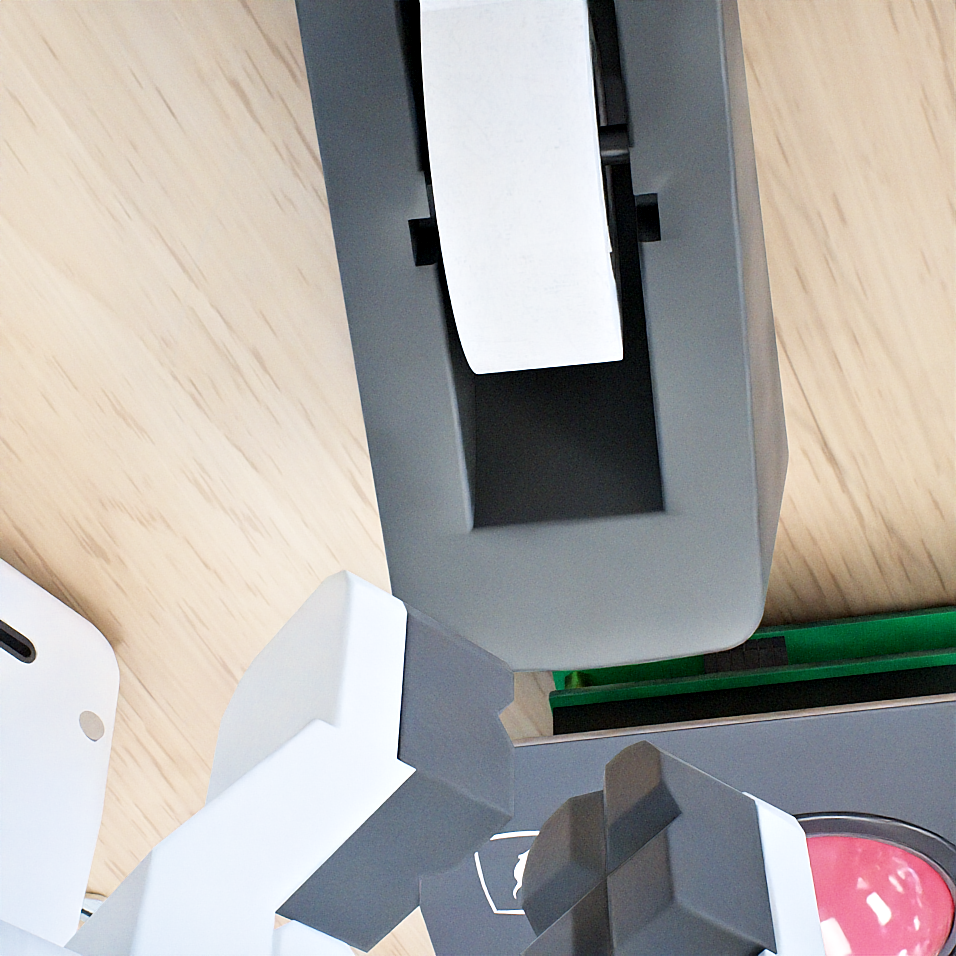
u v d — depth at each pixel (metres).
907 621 0.328
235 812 0.103
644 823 0.135
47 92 0.274
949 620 0.327
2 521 0.328
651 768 0.136
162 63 0.270
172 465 0.318
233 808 0.103
